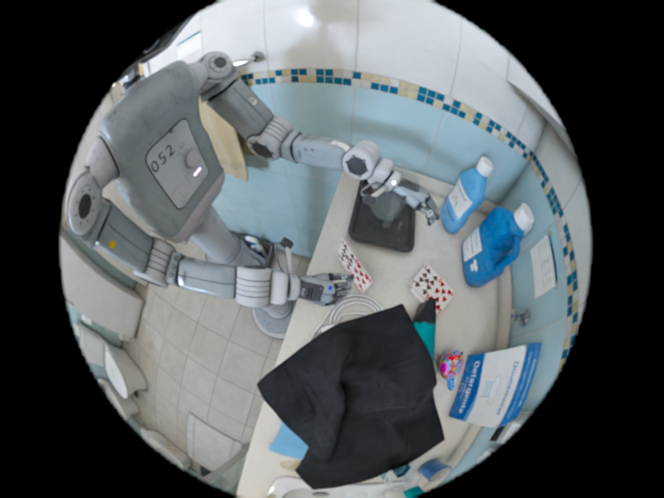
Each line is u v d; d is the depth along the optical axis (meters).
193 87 0.167
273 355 1.185
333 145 0.334
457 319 0.443
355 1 0.148
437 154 0.522
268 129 0.347
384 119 0.488
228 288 0.290
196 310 1.303
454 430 0.271
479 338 0.409
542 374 0.114
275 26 0.257
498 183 0.489
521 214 0.280
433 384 0.306
